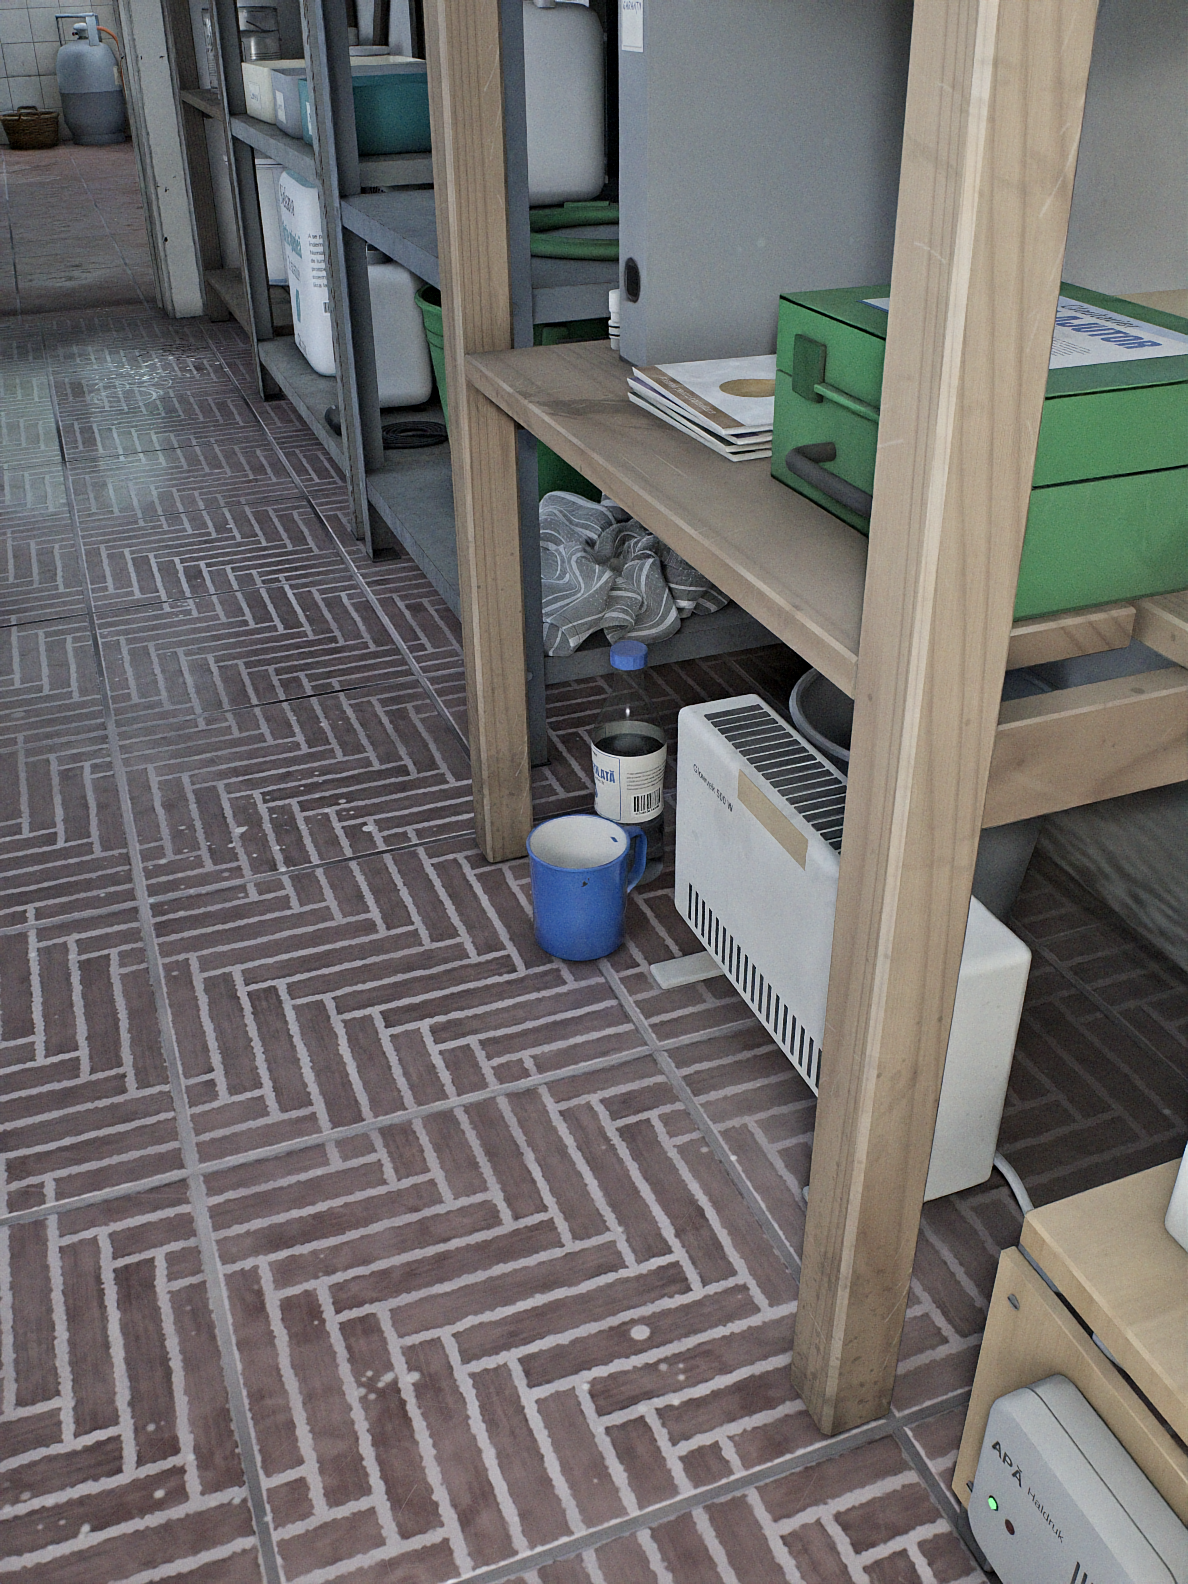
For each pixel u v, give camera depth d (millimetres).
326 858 1294
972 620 532
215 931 1198
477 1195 938
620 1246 900
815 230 976
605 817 1215
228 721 1530
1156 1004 1100
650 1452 773
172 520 2088
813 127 940
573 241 1327
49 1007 1112
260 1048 1068
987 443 496
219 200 3221
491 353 1044
